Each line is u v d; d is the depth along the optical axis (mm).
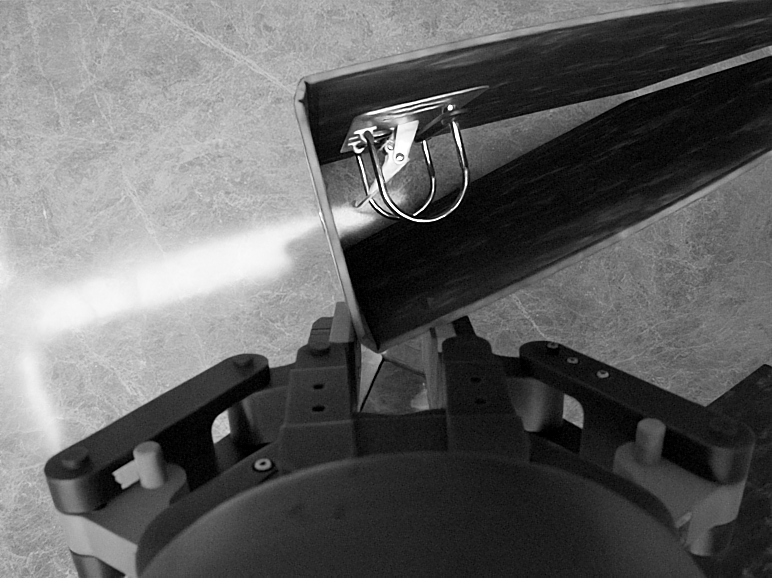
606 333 510
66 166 437
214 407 122
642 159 242
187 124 444
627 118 375
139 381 466
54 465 97
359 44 452
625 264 503
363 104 205
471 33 461
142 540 83
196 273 461
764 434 453
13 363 451
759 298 525
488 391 110
